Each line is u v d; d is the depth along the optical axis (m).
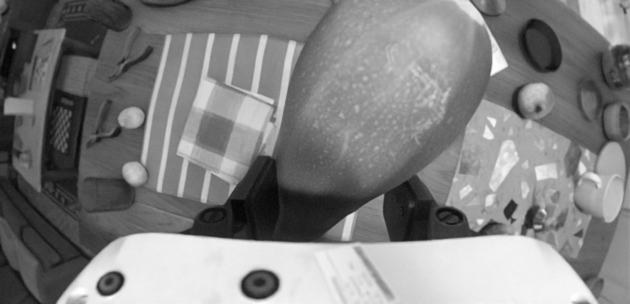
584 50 0.342
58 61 0.874
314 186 0.081
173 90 0.420
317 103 0.057
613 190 0.279
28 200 1.432
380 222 0.401
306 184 0.085
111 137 0.426
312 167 0.073
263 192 0.095
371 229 0.402
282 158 0.094
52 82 0.875
